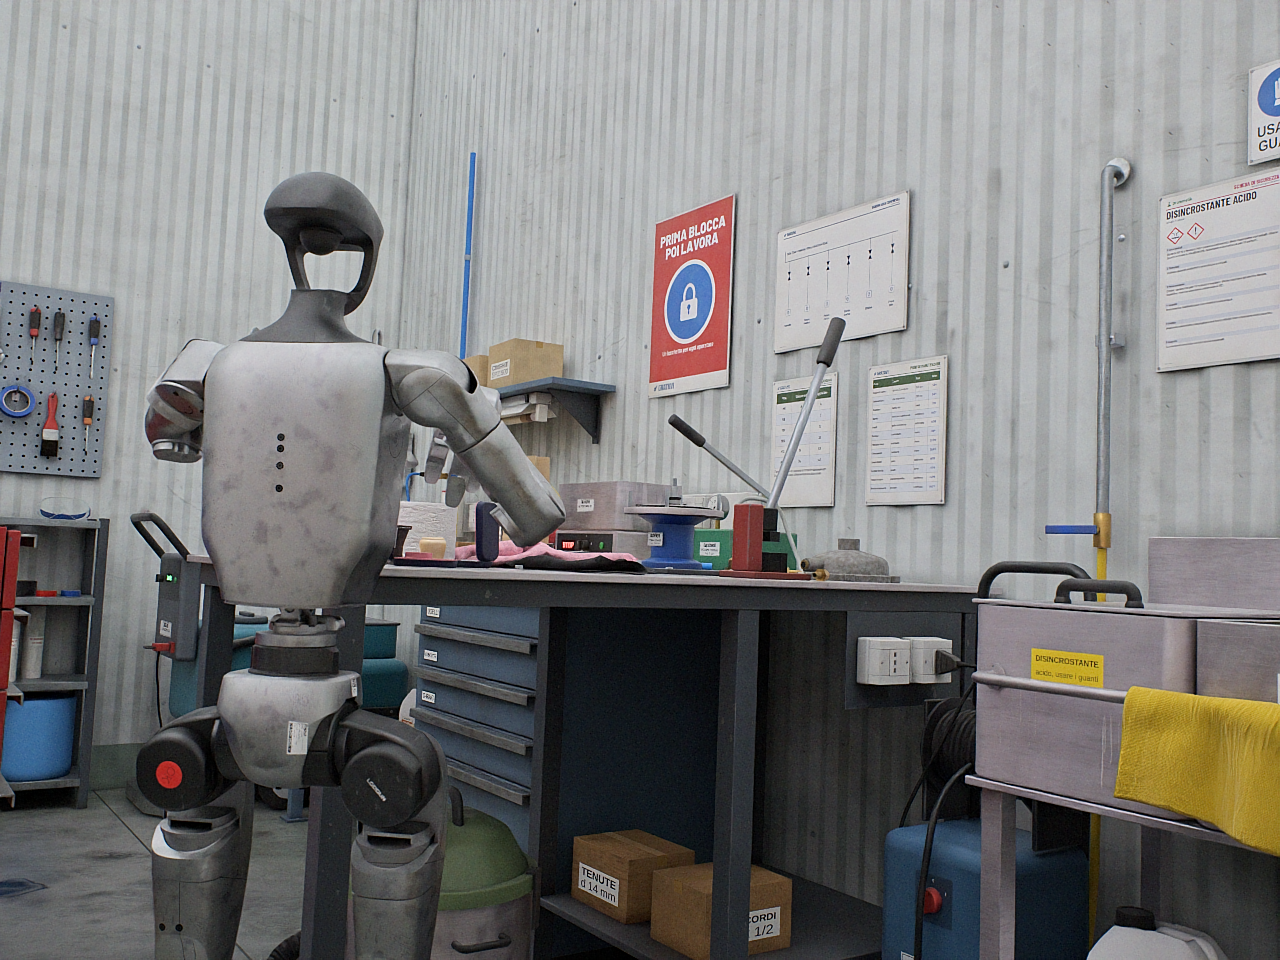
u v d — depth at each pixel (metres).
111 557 4.168
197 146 4.398
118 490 4.187
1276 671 1.317
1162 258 1.987
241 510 1.212
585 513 2.745
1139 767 1.376
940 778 1.999
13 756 3.743
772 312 2.839
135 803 3.852
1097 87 2.126
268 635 1.221
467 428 1.246
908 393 2.443
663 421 3.201
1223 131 1.920
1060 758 1.537
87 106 4.180
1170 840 1.868
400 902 1.216
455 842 1.801
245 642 3.839
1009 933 1.632
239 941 2.612
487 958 1.770
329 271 4.674
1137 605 1.528
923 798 1.998
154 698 4.233
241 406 1.215
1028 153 2.241
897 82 2.548
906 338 2.476
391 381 1.236
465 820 1.858
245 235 4.481
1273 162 1.855
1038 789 1.564
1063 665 1.544
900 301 2.482
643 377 3.301
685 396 3.113
